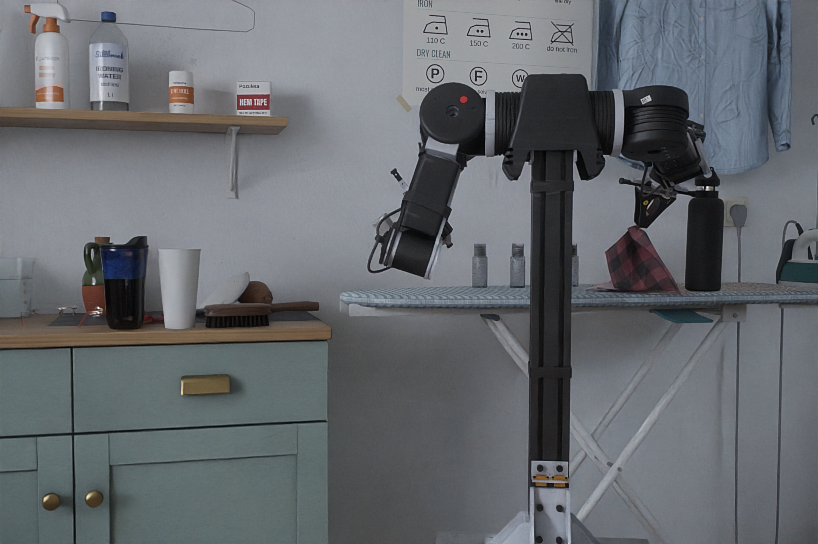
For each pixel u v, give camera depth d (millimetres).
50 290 2000
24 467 1608
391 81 2170
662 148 1345
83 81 1995
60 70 1874
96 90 1888
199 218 2073
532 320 1376
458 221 2230
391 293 1817
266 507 1728
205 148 2068
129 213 2034
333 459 2182
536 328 1376
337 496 2189
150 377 1655
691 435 2427
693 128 1676
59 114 1813
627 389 2089
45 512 1621
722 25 2273
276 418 1717
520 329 2287
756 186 2438
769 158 2444
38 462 1613
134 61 2020
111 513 1656
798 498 2523
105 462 1642
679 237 2387
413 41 2177
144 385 1653
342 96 2142
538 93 1333
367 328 2186
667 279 1874
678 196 2380
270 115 2009
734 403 2455
